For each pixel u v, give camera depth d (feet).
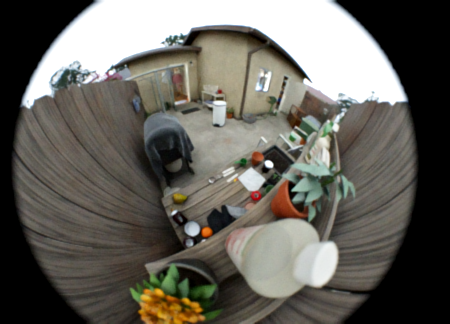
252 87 7.478
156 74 3.097
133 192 2.013
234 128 8.991
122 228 0.955
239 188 2.469
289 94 10.325
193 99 14.057
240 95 7.760
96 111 0.934
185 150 4.113
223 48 5.156
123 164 1.990
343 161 0.642
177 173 5.429
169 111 11.847
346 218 0.216
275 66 6.064
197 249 0.601
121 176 1.691
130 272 0.464
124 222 1.100
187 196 2.334
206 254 0.578
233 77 6.987
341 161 0.702
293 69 7.035
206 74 9.521
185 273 0.339
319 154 0.714
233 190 2.437
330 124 0.855
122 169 1.854
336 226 0.272
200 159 6.654
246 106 9.149
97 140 1.015
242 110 8.984
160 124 3.259
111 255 0.419
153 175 4.779
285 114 13.075
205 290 0.186
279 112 13.437
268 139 8.264
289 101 11.078
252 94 8.205
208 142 7.679
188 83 11.407
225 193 2.389
